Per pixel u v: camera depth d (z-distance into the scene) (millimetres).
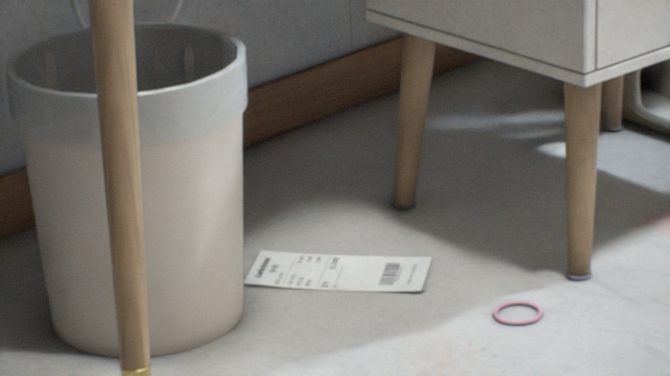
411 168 1967
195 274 1678
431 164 2099
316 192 2037
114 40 1478
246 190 2051
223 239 1692
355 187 2046
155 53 1780
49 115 1615
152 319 1679
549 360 1658
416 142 1956
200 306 1694
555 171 2066
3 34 1903
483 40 1796
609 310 1745
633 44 1736
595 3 1691
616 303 1758
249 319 1758
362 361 1671
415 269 1841
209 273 1688
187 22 2073
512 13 1756
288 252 1894
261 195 2036
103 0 1467
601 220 1937
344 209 1991
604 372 1634
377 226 1946
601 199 1988
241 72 1659
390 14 1892
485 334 1710
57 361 1694
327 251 1893
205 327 1706
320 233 1935
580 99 1753
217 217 1676
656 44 1758
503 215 1959
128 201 1524
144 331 1566
